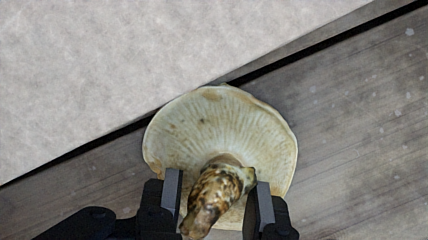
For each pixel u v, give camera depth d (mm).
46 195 326
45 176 324
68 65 179
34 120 183
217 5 176
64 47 178
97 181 324
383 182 324
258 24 177
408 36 309
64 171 323
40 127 183
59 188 325
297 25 177
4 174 186
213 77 180
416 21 307
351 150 321
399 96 315
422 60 311
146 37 178
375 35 309
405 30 308
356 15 306
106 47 178
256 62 311
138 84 181
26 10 176
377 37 309
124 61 179
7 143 184
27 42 178
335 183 324
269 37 178
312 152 321
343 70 312
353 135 319
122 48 178
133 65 179
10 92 181
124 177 324
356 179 324
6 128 183
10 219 329
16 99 181
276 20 177
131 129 324
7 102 182
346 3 176
